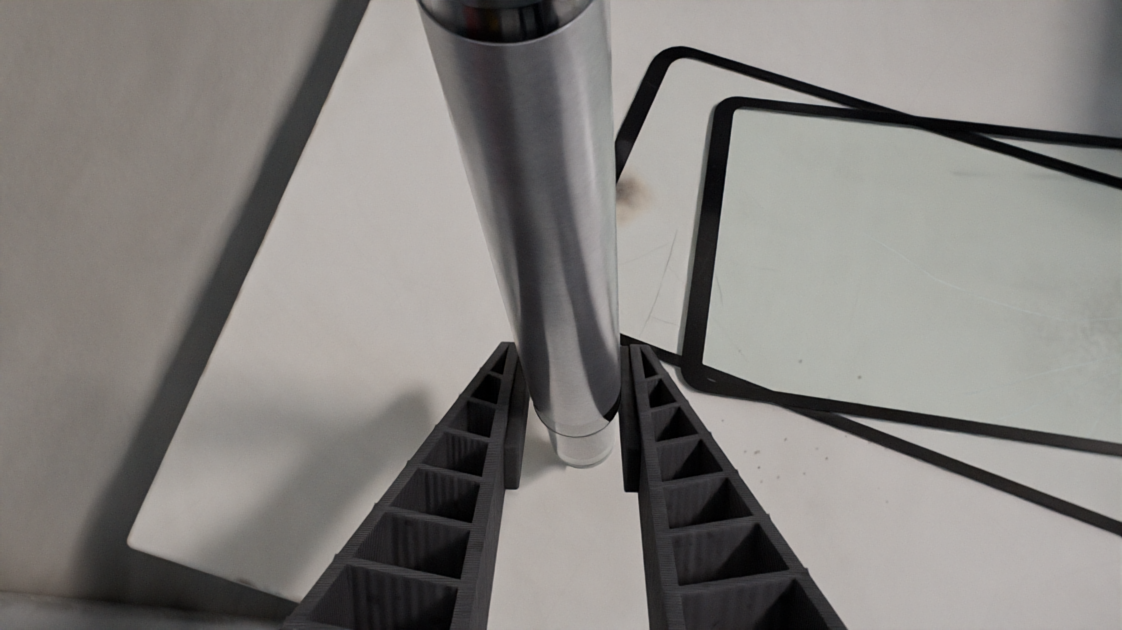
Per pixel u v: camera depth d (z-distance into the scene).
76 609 0.237
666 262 0.187
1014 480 0.167
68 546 0.245
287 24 0.284
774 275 0.184
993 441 0.170
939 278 0.182
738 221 0.189
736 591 0.087
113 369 0.243
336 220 0.195
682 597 0.086
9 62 0.184
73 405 0.231
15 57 0.185
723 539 0.097
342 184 0.198
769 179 0.192
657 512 0.099
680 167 0.194
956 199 0.188
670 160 0.195
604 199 0.071
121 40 0.214
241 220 0.287
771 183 0.192
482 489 0.103
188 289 0.268
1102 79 0.196
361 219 0.194
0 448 0.210
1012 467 0.168
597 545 0.167
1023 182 0.189
